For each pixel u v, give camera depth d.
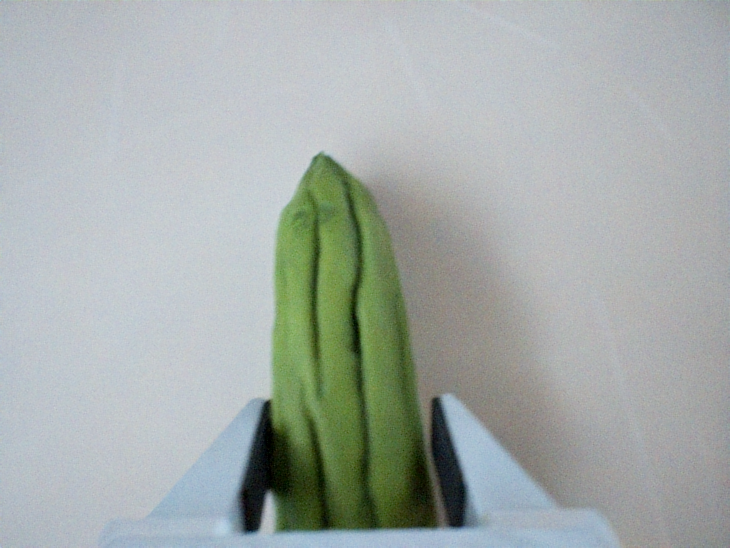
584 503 0.148
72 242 0.161
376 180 0.170
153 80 0.175
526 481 0.100
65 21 0.180
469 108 0.178
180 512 0.093
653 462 0.151
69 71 0.175
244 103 0.175
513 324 0.160
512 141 0.175
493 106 0.178
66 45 0.177
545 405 0.154
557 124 0.177
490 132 0.176
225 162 0.169
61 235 0.161
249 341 0.155
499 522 0.086
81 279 0.158
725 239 0.169
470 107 0.178
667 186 0.173
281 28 0.182
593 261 0.166
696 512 0.148
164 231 0.163
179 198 0.165
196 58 0.178
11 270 0.158
